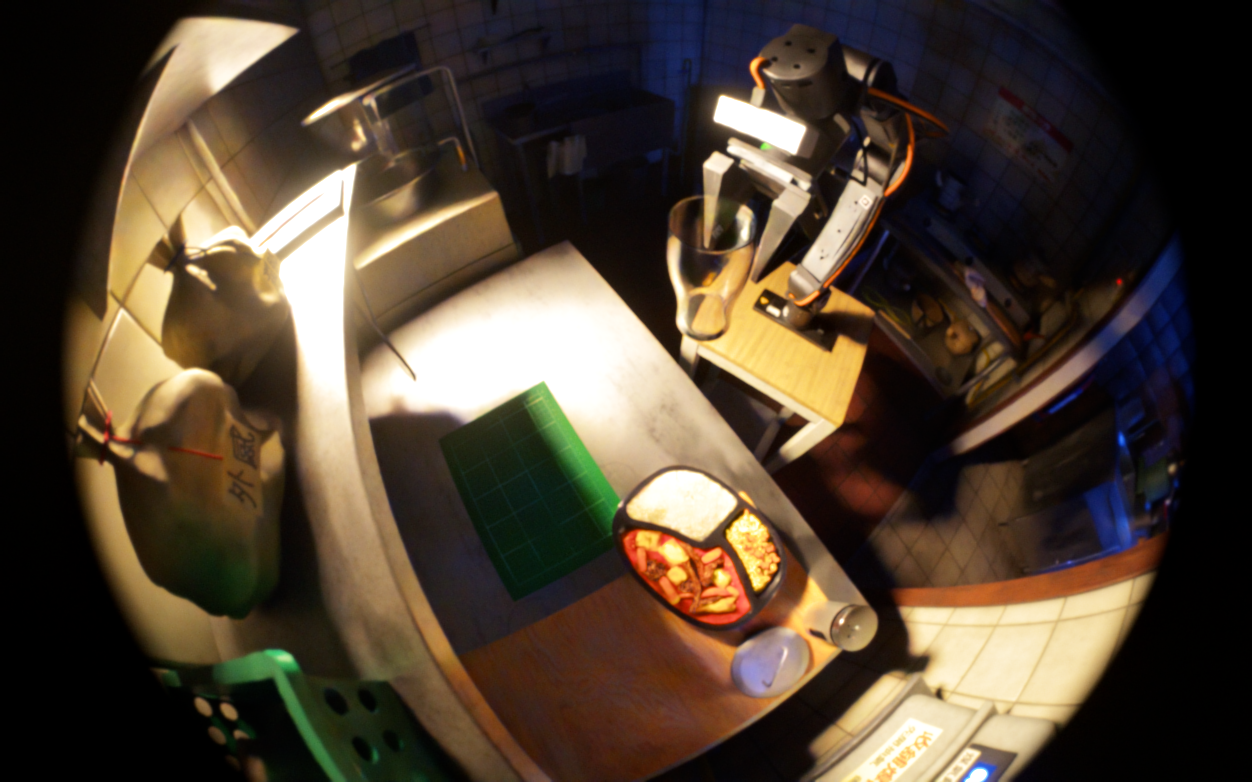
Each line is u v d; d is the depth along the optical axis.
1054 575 0.181
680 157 2.664
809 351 0.661
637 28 1.553
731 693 0.328
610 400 0.578
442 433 0.548
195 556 0.051
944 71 0.735
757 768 0.328
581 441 0.540
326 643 0.092
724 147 2.317
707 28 1.686
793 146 0.209
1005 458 1.204
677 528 0.434
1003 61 0.418
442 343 0.647
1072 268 0.614
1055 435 0.901
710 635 0.382
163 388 0.062
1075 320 0.533
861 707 0.339
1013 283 0.852
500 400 0.581
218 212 0.232
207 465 0.079
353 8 0.640
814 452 1.354
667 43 1.731
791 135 0.206
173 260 0.084
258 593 0.081
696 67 1.993
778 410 1.463
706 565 0.412
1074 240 0.552
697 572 0.405
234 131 0.245
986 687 0.146
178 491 0.053
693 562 0.416
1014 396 0.785
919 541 1.082
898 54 0.878
